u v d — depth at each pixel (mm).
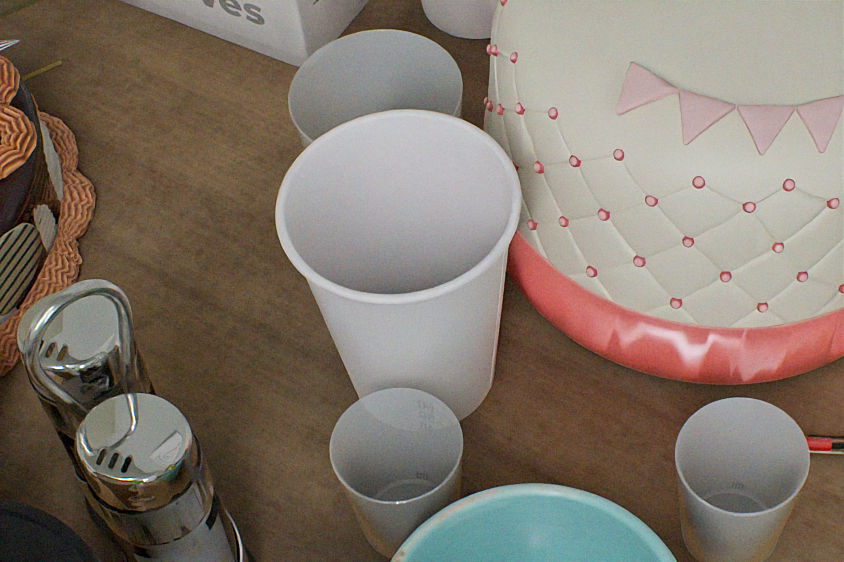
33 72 780
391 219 628
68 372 521
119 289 495
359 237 627
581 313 627
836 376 632
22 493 632
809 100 551
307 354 662
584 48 572
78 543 450
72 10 808
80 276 699
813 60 562
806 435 617
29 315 534
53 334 526
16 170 668
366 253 635
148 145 744
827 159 544
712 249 566
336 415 643
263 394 652
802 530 592
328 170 595
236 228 707
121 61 781
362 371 602
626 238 579
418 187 616
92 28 798
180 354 668
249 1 744
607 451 621
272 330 671
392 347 573
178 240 706
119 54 784
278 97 755
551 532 548
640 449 620
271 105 752
